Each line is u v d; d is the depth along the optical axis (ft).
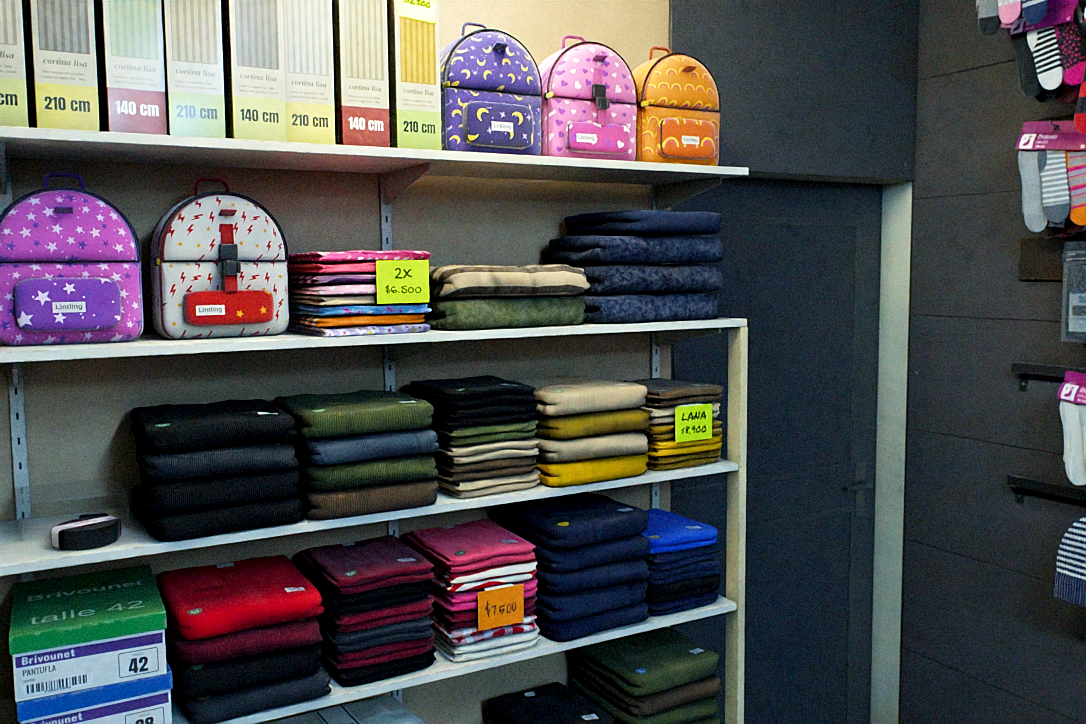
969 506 9.775
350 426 6.157
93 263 5.687
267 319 6.136
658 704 7.595
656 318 7.360
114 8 5.485
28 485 6.264
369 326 6.244
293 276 6.580
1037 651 9.198
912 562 10.439
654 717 7.602
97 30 5.697
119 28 5.506
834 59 9.463
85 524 5.636
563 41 7.463
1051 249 8.815
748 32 8.908
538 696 7.940
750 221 9.648
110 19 5.478
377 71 6.274
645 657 7.860
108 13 5.470
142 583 6.207
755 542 10.019
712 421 7.761
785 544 10.233
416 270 6.293
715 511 9.725
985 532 9.628
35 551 5.528
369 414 6.224
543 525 7.176
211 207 5.954
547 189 8.038
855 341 10.507
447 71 6.699
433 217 7.554
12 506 6.259
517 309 6.800
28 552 5.509
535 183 7.978
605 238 7.116
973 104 9.500
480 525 7.604
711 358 9.548
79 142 5.365
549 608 7.166
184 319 5.915
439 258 7.605
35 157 6.060
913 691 10.516
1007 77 9.166
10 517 6.258
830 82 9.460
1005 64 9.177
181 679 5.825
